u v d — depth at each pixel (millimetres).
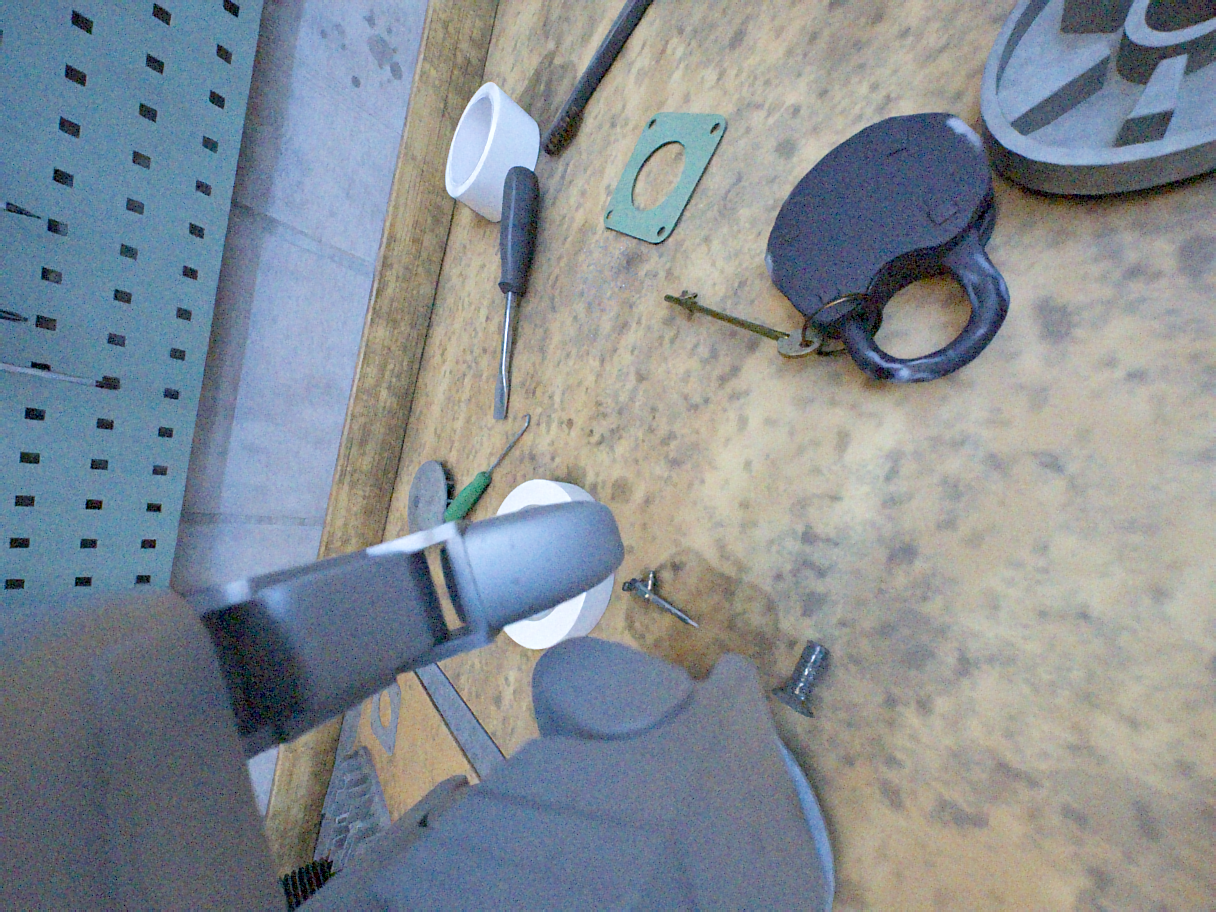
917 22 187
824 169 181
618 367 293
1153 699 124
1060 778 134
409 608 78
